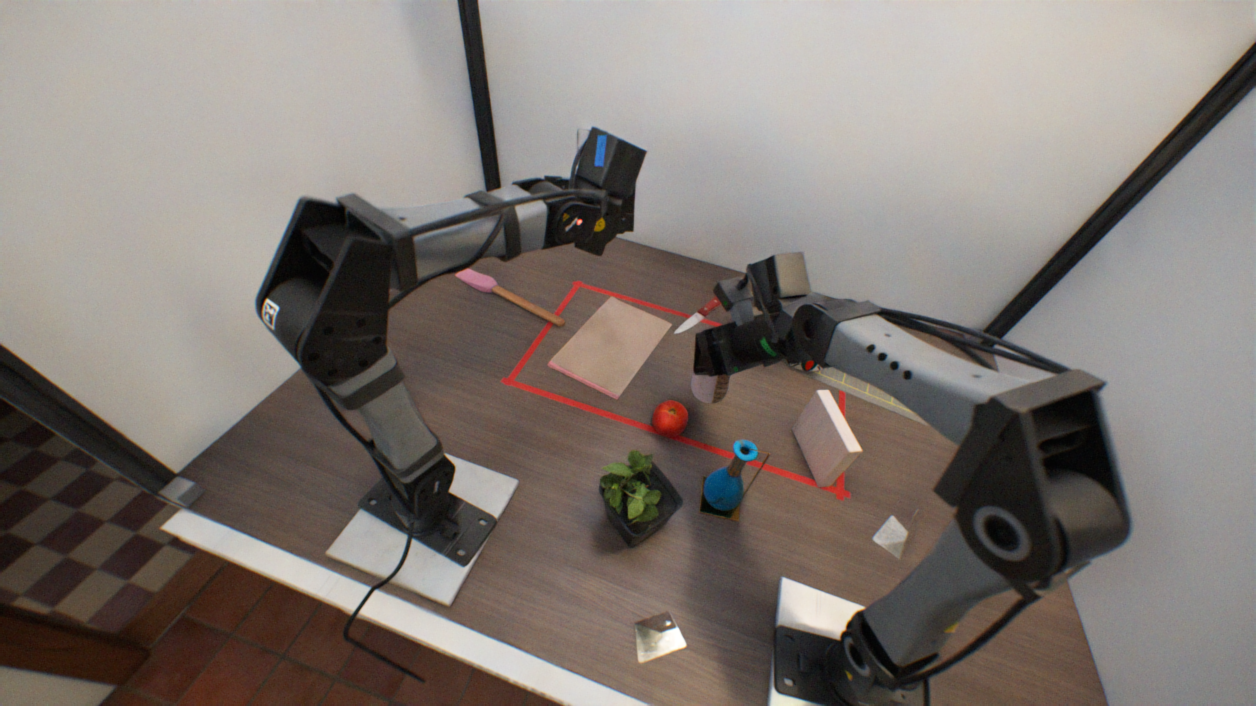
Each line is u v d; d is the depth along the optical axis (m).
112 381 0.554
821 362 0.484
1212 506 0.547
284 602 1.174
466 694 1.089
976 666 0.605
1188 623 0.535
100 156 0.485
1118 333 0.746
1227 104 0.673
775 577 0.654
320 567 0.601
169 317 0.591
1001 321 1.009
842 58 0.799
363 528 0.627
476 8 0.918
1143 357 0.691
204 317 0.632
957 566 0.364
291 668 1.085
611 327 0.963
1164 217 0.729
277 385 0.775
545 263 1.096
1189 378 0.617
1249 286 0.581
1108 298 0.786
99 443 0.535
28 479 1.309
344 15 0.692
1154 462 0.628
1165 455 0.617
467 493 0.677
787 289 0.551
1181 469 0.592
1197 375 0.609
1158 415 0.642
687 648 0.582
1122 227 0.804
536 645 0.566
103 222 0.503
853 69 0.805
